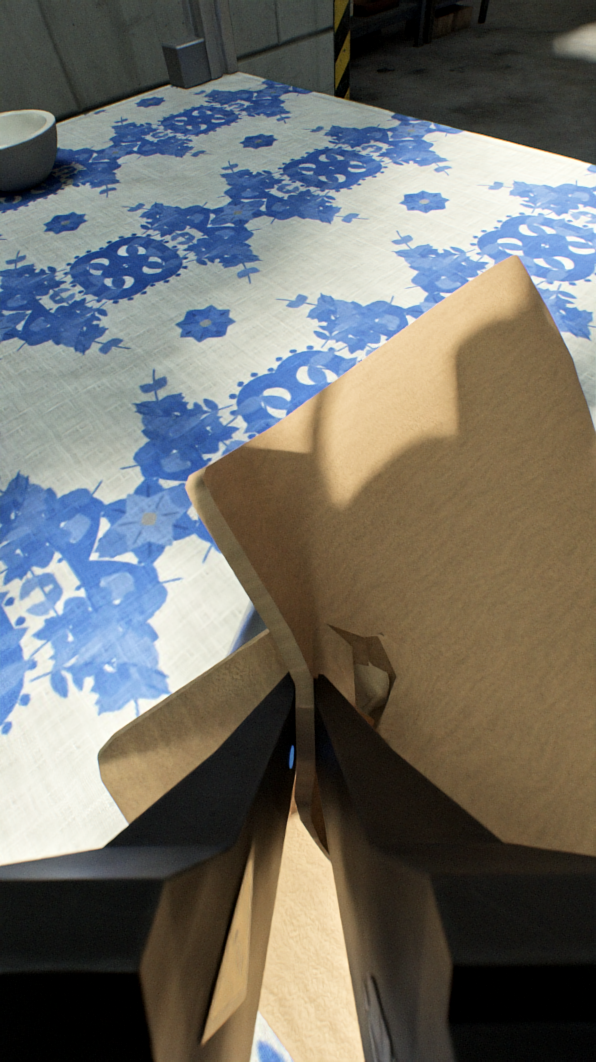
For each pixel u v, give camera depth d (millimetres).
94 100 1017
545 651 113
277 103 478
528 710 107
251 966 63
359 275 289
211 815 59
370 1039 59
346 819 67
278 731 80
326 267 297
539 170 349
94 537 195
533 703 107
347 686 103
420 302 268
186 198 369
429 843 53
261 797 67
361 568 124
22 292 309
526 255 287
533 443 136
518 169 353
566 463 136
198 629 169
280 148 411
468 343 141
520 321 148
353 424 133
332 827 80
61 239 347
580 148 2021
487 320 144
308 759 97
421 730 110
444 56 2897
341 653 112
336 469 130
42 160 384
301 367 245
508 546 126
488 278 148
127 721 153
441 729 109
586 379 224
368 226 322
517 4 3473
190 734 102
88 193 390
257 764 70
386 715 111
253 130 441
